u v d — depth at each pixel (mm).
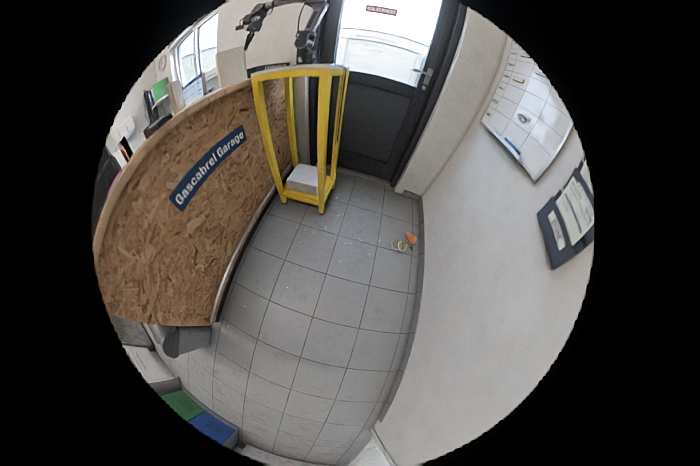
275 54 441
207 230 511
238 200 705
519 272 228
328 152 1325
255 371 506
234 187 640
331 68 317
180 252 350
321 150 643
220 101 307
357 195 1288
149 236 183
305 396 467
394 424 226
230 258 730
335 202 1222
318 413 384
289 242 1005
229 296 740
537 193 176
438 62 376
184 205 347
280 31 265
